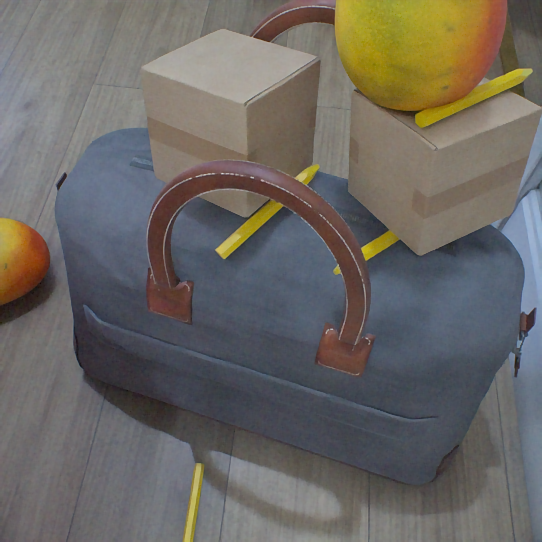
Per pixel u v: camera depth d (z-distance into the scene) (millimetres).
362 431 631
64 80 1115
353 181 518
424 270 504
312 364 558
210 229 520
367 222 517
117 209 534
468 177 437
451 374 521
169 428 763
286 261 510
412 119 426
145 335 616
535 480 722
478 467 755
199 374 637
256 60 463
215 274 524
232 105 415
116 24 1215
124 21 1222
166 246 464
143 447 748
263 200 488
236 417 702
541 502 700
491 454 765
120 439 752
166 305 555
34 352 811
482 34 357
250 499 720
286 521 708
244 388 629
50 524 694
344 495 728
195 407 716
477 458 761
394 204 470
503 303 505
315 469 744
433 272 504
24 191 964
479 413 794
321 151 1046
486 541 707
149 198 534
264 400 647
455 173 426
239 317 539
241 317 538
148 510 708
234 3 1274
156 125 475
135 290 558
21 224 813
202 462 741
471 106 436
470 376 529
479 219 481
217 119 432
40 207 948
